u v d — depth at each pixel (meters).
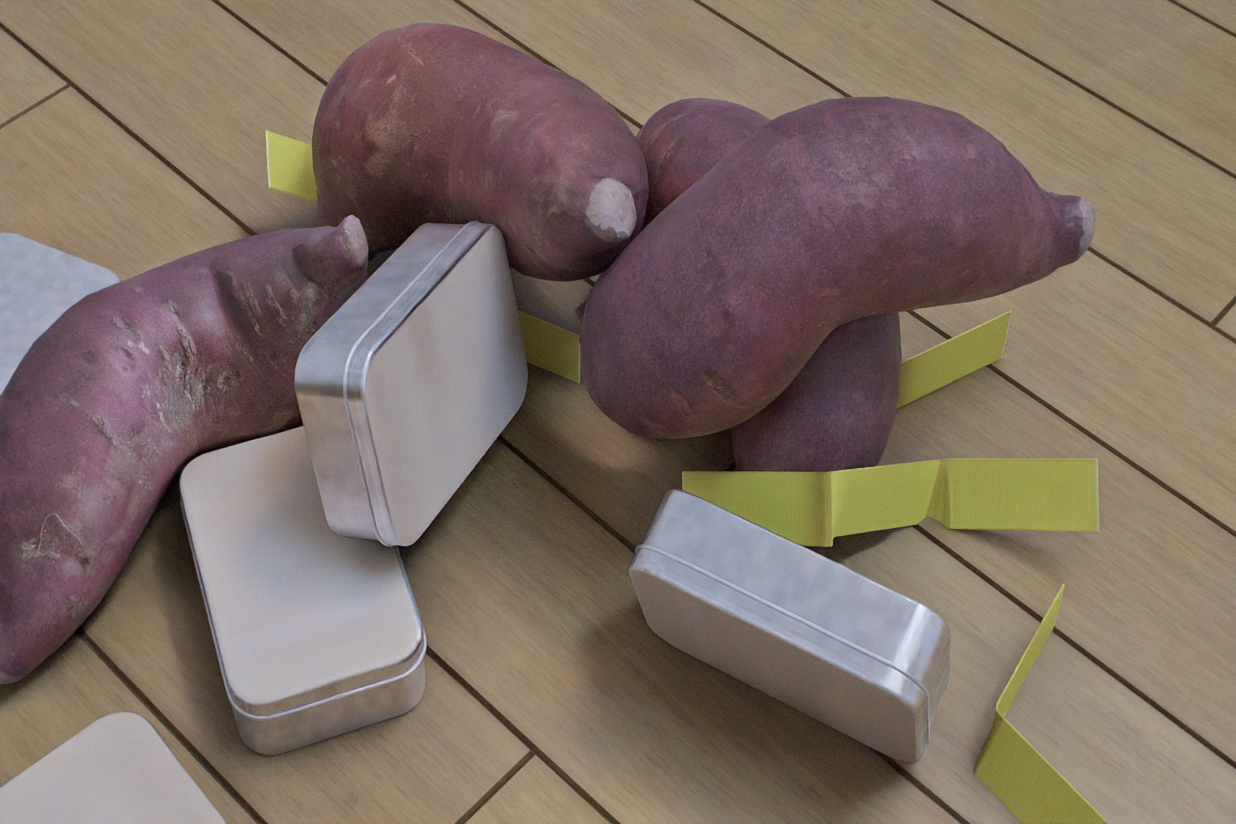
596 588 0.647
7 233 0.710
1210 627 0.642
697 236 0.581
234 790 0.596
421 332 0.604
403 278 0.617
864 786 0.600
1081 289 0.743
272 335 0.634
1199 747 0.612
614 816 0.592
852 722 0.595
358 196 0.697
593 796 0.596
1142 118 0.808
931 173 0.584
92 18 0.838
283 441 0.650
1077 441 0.693
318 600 0.608
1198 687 0.626
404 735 0.609
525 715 0.615
